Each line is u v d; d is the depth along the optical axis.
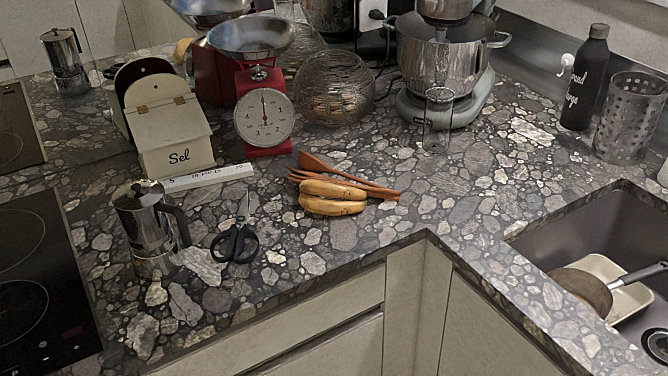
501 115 1.438
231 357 1.014
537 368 0.962
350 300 1.117
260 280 0.995
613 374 0.824
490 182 1.209
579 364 0.842
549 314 0.917
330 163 1.283
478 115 1.441
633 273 1.162
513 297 0.948
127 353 0.877
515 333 0.984
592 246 1.316
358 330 1.190
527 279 0.980
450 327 1.180
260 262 1.031
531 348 0.958
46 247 1.074
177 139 1.198
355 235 1.084
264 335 1.031
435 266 1.149
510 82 1.585
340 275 1.034
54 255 1.056
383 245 1.059
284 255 1.044
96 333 0.906
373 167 1.266
